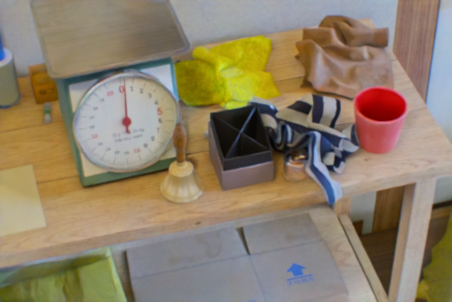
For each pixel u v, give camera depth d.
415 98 2.112
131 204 1.895
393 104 1.993
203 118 2.073
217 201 1.898
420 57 2.471
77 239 1.831
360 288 2.448
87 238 1.834
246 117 1.942
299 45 2.162
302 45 2.155
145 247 2.542
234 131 1.906
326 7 2.293
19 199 1.906
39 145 2.018
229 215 1.893
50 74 1.753
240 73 2.126
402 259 2.185
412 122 2.056
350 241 2.590
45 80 2.132
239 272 2.478
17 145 2.019
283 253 2.523
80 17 1.879
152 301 2.413
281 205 1.913
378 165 1.964
